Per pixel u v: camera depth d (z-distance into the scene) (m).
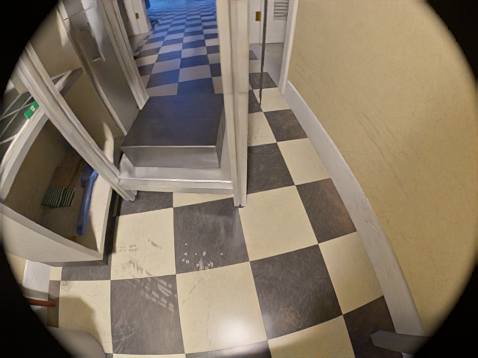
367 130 0.501
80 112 0.581
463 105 0.217
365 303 0.456
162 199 0.676
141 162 0.555
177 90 1.122
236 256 0.560
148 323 0.435
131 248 0.566
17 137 0.259
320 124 0.753
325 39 0.578
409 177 0.379
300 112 0.889
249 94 1.075
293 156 0.793
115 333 0.405
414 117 0.337
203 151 0.506
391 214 0.450
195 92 1.099
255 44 1.604
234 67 0.259
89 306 0.440
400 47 0.317
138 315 0.445
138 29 2.071
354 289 0.485
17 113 0.327
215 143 0.495
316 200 0.670
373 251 0.516
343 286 0.494
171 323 0.441
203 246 0.578
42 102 0.281
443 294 0.270
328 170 0.737
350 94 0.538
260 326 0.442
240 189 0.557
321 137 0.745
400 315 0.383
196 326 0.440
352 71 0.501
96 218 0.513
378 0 0.317
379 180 0.485
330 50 0.572
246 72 0.259
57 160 0.631
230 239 0.592
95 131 0.669
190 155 0.521
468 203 0.232
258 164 0.769
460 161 0.244
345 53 0.505
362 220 0.563
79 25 0.393
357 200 0.579
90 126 0.643
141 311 0.453
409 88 0.330
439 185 0.298
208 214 0.643
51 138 0.602
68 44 0.388
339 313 0.449
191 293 0.494
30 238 0.275
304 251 0.565
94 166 0.470
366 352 0.369
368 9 0.358
